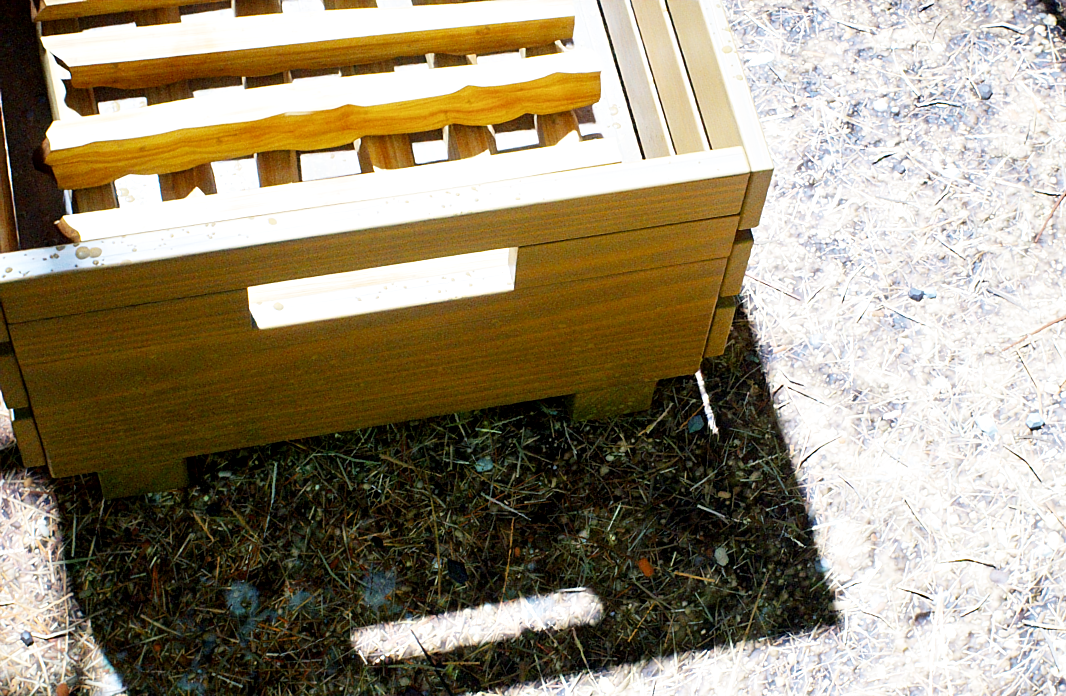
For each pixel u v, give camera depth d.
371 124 1.035
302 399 0.973
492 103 1.044
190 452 0.992
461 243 0.889
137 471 0.996
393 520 1.024
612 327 0.981
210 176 1.039
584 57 1.053
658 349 1.010
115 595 0.993
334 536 1.017
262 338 0.918
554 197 0.878
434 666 0.990
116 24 1.094
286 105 1.019
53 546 1.002
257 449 1.034
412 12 1.055
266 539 1.013
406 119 1.038
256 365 0.937
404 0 1.118
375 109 1.026
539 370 1.001
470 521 1.027
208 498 1.020
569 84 1.051
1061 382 1.093
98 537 1.006
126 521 1.011
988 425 1.075
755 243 1.115
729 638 1.011
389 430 1.046
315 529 1.018
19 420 0.932
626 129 1.093
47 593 0.991
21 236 1.032
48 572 0.995
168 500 1.018
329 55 1.052
